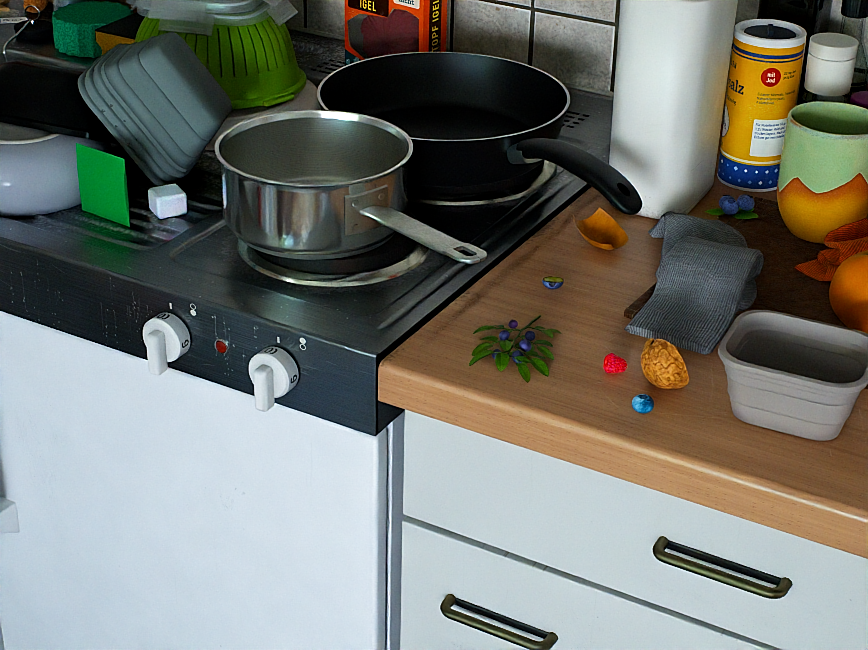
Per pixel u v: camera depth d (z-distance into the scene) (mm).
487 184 1441
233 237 1360
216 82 1460
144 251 1325
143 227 1386
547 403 1132
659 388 1154
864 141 1307
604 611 1189
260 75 1580
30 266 1335
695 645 1157
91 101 1407
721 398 1143
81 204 1421
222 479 1331
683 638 1161
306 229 1260
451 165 1390
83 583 1495
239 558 1363
